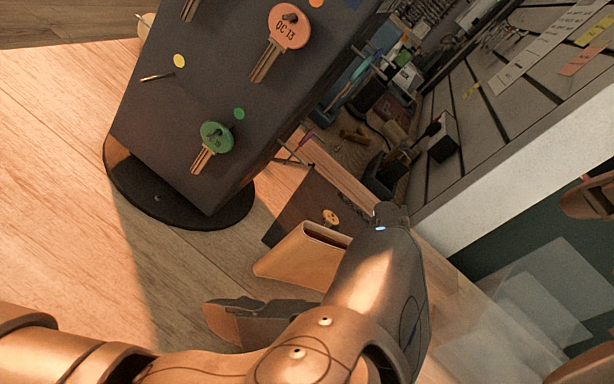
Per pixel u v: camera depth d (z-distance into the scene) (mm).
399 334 155
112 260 281
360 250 185
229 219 376
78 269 261
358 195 604
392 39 714
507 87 876
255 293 345
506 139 683
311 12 221
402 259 178
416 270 189
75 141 328
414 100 1686
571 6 938
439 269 615
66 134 327
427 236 713
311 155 590
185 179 319
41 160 297
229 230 375
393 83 1571
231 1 233
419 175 935
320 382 108
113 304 261
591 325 780
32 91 334
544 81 712
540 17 1123
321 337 128
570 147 558
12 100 315
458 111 1095
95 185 313
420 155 1078
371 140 986
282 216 443
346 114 994
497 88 931
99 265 272
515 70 918
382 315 152
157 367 130
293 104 253
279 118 262
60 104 344
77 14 1920
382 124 1141
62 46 395
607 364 108
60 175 299
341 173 616
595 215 219
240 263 357
